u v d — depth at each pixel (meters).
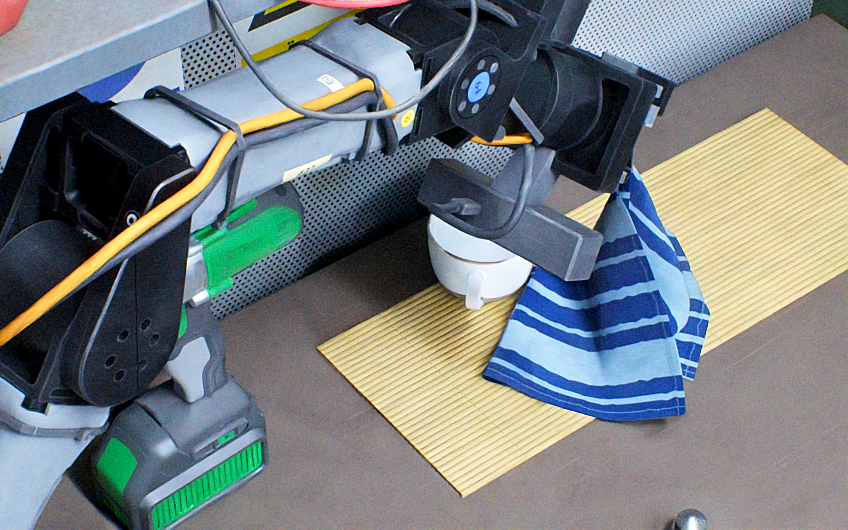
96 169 0.930
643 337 1.304
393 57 1.000
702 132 1.537
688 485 1.280
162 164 0.877
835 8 1.654
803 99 1.568
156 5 0.846
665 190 1.483
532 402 1.326
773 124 1.540
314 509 1.262
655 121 1.547
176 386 1.224
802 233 1.450
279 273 1.431
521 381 1.332
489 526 1.254
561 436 1.306
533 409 1.322
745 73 1.591
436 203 1.223
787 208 1.470
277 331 1.376
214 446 1.231
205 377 1.216
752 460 1.296
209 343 1.199
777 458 1.298
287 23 1.285
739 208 1.469
